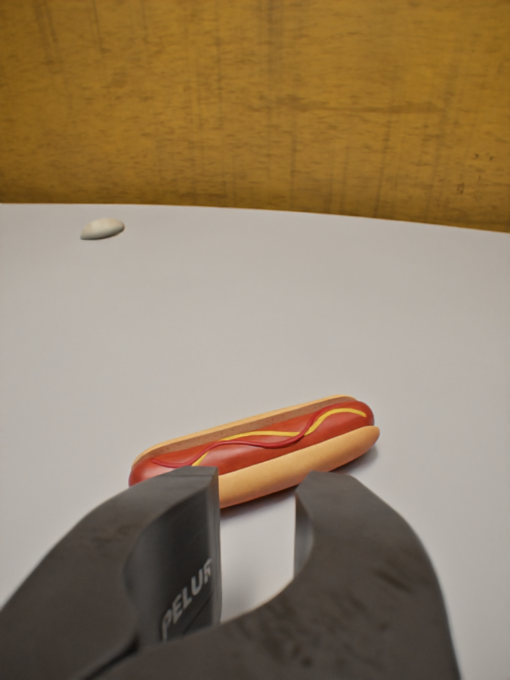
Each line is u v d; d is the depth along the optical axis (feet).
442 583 0.532
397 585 0.187
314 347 1.043
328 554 0.217
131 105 2.106
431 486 0.676
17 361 0.994
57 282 1.387
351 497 0.312
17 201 2.681
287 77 1.852
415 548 0.221
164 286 1.342
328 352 1.024
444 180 1.955
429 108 1.777
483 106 1.709
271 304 1.232
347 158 2.020
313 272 1.421
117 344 1.060
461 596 0.515
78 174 2.442
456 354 1.006
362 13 1.616
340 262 1.494
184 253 1.580
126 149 2.271
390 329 1.110
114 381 0.932
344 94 1.837
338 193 2.143
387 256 1.546
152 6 1.784
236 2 1.701
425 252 1.587
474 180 1.913
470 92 1.690
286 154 2.085
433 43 1.617
